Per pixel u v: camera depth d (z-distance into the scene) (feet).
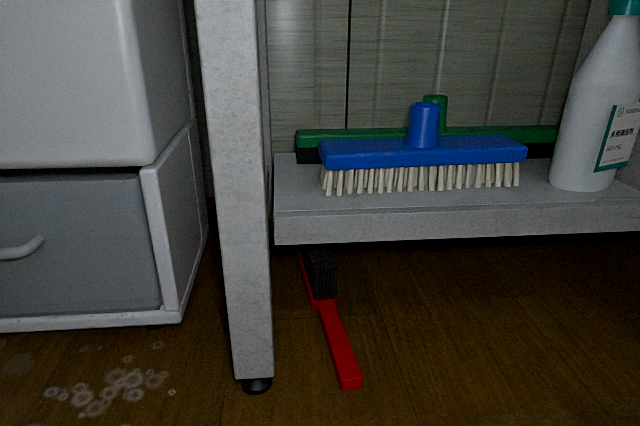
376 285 2.026
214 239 2.426
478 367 1.561
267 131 2.036
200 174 2.143
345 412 1.383
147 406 1.400
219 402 1.415
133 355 1.606
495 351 1.635
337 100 2.237
